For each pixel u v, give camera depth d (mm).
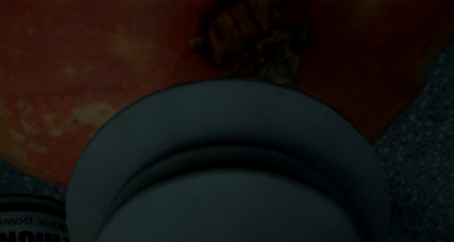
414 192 410
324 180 87
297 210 81
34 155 200
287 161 85
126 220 81
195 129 88
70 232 99
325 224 82
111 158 91
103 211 94
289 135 89
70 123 186
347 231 83
